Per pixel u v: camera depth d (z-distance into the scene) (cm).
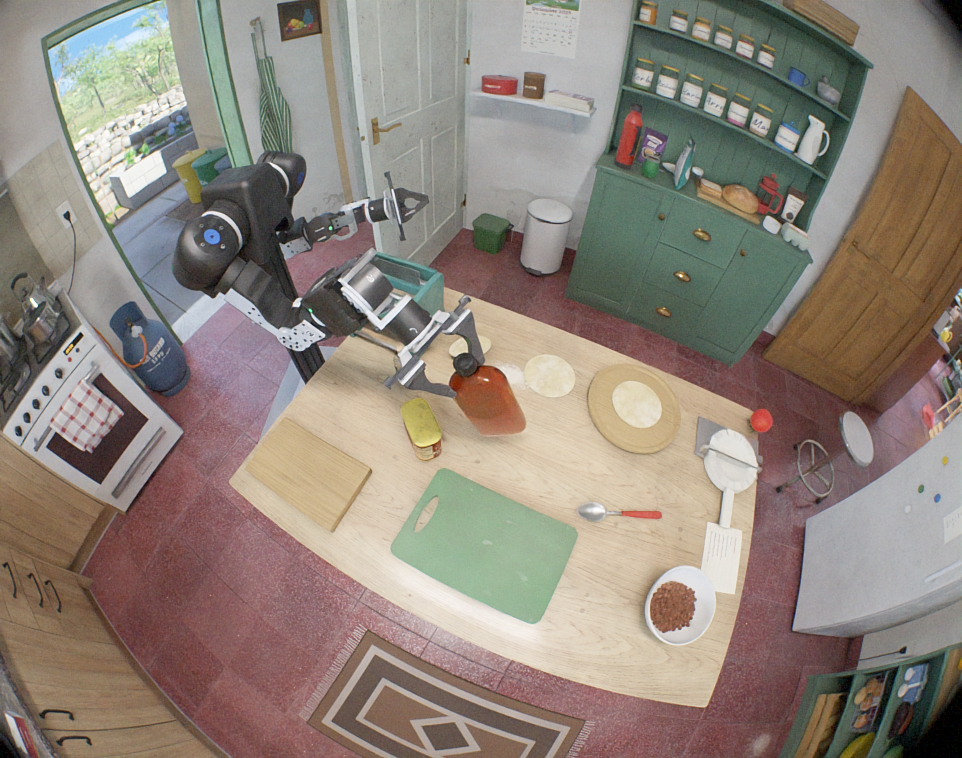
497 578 56.1
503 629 51.2
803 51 71.2
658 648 46.3
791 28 66.5
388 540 61.0
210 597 105.4
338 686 90.7
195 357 182.6
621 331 199.8
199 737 59.7
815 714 45.9
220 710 74.1
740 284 147.0
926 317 91.5
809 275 149.1
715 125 129.0
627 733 76.1
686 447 72.5
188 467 140.7
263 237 58.5
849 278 121.0
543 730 81.2
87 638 56.3
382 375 84.0
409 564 57.5
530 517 63.2
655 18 99.8
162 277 233.8
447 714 86.5
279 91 167.0
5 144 41.0
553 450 72.9
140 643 82.7
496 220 232.8
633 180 141.1
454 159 207.6
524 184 213.9
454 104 175.9
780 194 131.4
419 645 104.1
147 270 242.1
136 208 341.5
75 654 42.9
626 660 45.7
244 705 78.6
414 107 147.4
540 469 70.3
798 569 106.4
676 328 185.9
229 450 148.6
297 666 94.0
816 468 122.5
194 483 136.2
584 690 90.9
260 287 54.3
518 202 225.8
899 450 134.4
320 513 61.2
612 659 46.2
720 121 115.3
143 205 340.5
